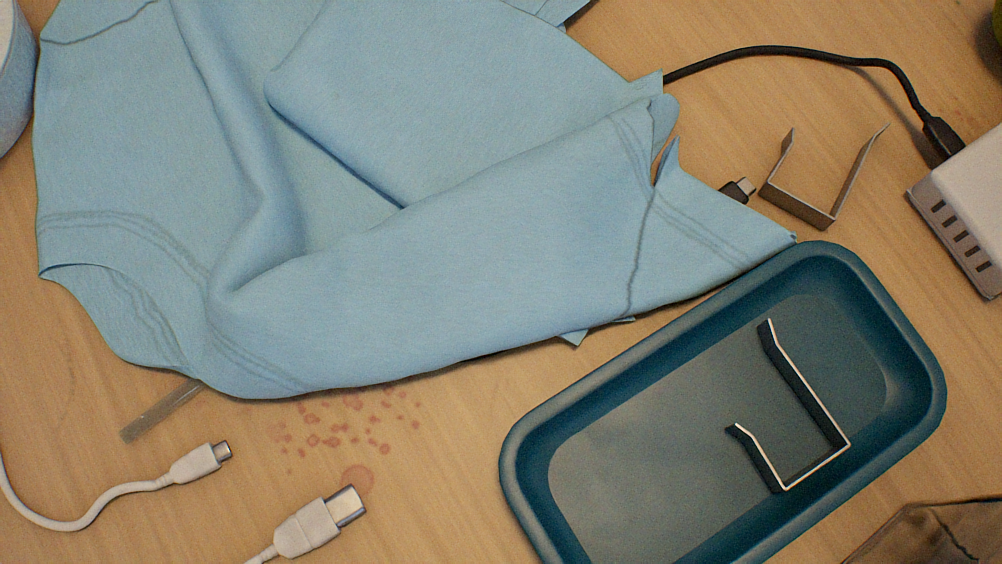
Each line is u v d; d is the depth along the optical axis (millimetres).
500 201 327
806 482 313
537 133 353
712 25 388
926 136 355
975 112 373
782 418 323
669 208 350
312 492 318
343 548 311
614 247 338
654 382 328
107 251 348
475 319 319
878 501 316
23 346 337
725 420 323
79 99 373
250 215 335
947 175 333
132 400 330
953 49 384
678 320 322
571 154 333
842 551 310
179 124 368
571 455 319
